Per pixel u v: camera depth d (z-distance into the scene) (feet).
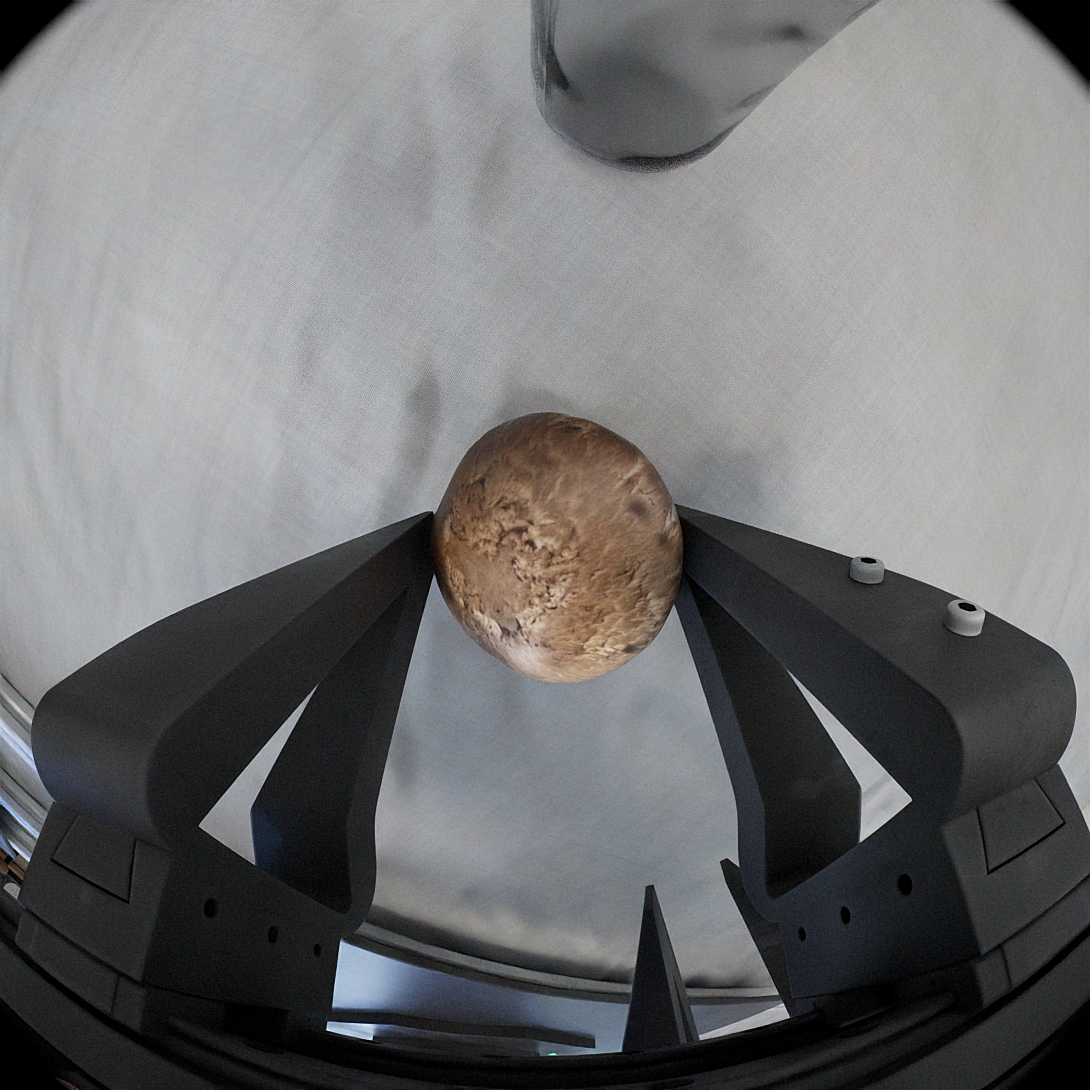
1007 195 0.214
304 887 0.178
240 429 0.304
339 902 0.175
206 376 0.287
